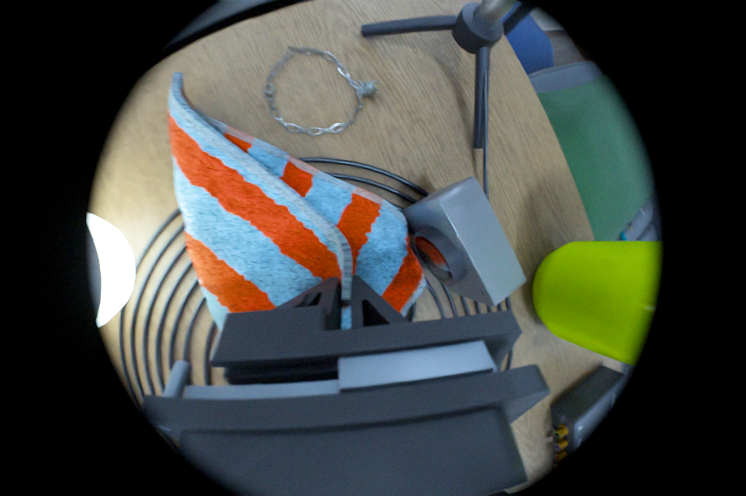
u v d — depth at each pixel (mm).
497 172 173
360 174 153
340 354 64
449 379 63
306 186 137
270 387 64
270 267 121
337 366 69
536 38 748
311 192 136
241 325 70
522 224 178
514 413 64
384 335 67
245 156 106
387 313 103
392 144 157
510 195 176
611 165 487
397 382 60
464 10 118
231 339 67
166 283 130
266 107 141
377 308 105
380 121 155
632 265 108
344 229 131
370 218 136
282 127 143
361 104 153
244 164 108
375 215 137
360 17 152
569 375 192
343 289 109
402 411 52
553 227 185
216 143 102
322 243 119
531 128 180
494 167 173
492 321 69
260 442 50
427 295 163
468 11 118
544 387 54
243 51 137
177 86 102
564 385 191
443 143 164
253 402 54
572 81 600
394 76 157
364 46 153
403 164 159
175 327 129
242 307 118
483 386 56
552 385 188
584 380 194
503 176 174
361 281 118
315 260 122
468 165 168
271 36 140
